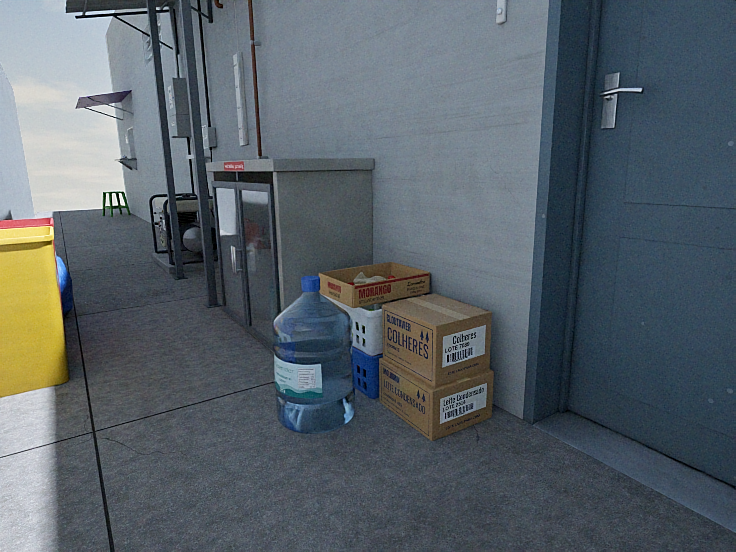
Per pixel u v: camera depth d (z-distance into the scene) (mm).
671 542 1046
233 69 3408
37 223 2388
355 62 2096
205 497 1213
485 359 1530
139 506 1184
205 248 2816
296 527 1107
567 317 1519
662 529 1083
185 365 2032
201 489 1243
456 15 1565
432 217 1802
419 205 1858
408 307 1564
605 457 1345
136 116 7270
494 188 1529
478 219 1605
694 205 1197
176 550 1045
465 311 1512
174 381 1880
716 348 1199
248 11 3033
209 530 1102
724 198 1141
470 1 1508
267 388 1808
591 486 1231
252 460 1363
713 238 1174
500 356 1605
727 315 1169
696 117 1167
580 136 1397
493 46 1456
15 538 1087
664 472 1276
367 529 1097
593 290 1462
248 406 1673
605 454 1359
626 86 1299
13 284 1716
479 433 1482
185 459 1373
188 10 2543
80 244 5443
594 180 1412
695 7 1138
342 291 1705
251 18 2877
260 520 1130
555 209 1392
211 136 3953
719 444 1225
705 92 1144
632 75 1282
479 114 1540
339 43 2185
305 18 2421
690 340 1247
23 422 1590
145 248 5093
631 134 1303
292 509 1165
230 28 3347
